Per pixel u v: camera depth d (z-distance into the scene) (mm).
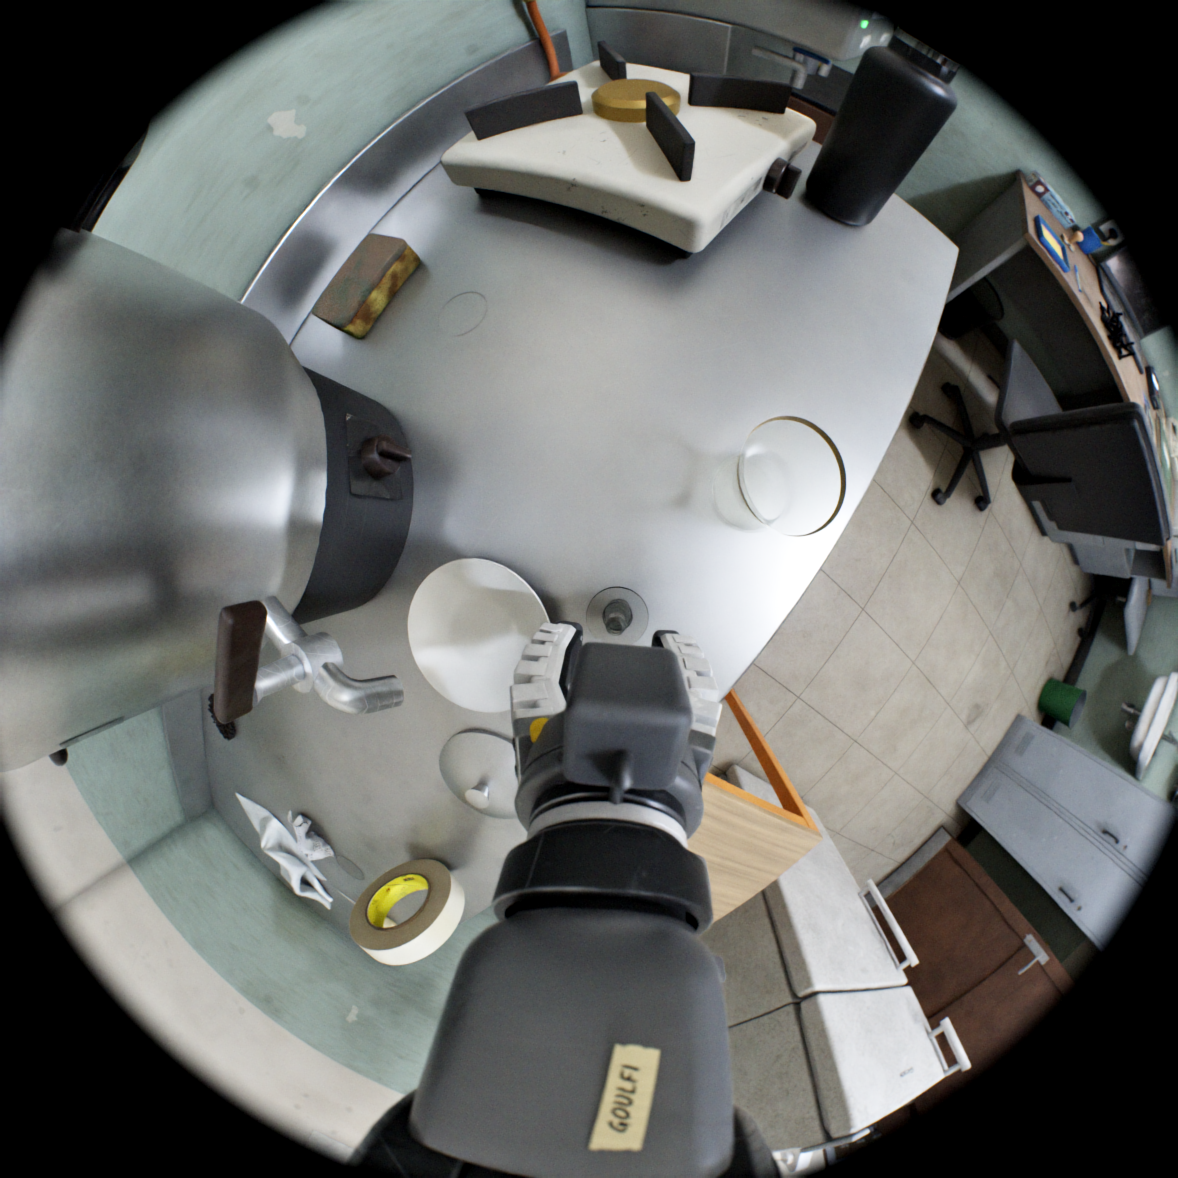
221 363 67
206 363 60
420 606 228
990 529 877
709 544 214
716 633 220
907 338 169
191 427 60
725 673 222
